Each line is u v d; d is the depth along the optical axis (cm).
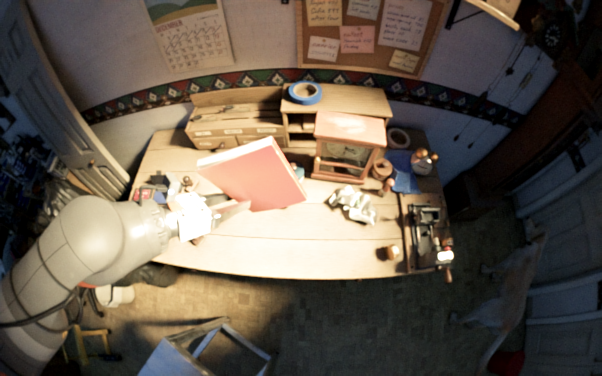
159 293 127.5
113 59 51.2
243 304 125.6
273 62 63.5
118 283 77.3
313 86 66.3
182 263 66.1
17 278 7.5
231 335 116.2
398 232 67.9
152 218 26.5
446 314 111.3
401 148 80.2
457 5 31.5
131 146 107.1
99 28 36.7
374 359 104.4
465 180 113.2
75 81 53.3
